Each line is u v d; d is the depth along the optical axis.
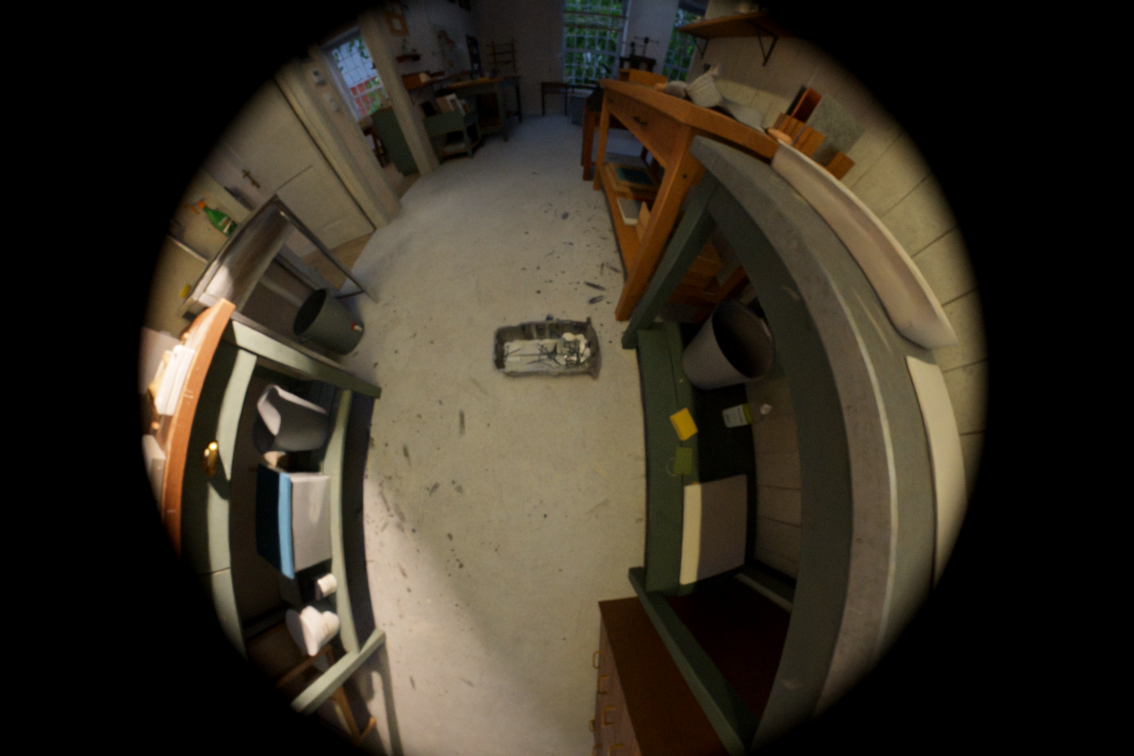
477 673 0.489
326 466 0.602
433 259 1.194
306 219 0.934
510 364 0.971
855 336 0.093
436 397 0.920
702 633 0.380
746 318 0.595
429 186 1.594
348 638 0.348
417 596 0.617
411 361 0.970
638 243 0.919
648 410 0.725
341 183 0.843
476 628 0.590
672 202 0.438
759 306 0.613
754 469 0.656
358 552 0.650
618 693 0.255
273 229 0.341
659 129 0.362
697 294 0.835
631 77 0.456
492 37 1.240
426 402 0.911
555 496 0.812
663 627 0.357
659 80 0.447
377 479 0.783
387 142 1.280
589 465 0.854
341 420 0.669
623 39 1.363
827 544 0.106
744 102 0.370
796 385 0.186
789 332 0.193
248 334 0.264
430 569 0.673
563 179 1.555
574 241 1.242
